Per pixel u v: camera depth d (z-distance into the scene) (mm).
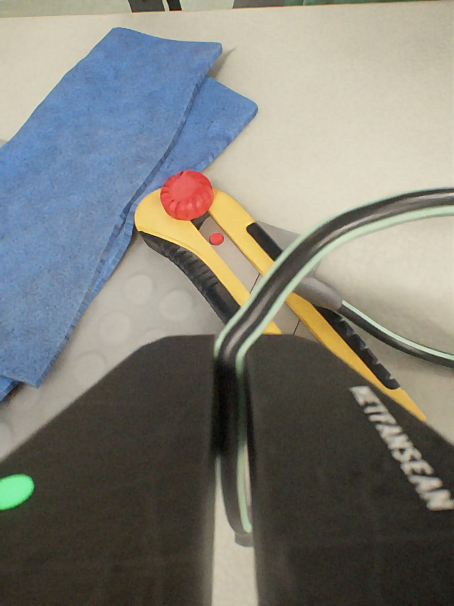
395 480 53
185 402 69
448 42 256
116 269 224
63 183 242
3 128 285
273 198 230
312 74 262
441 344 186
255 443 60
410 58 255
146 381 75
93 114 262
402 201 84
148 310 211
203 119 254
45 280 218
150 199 215
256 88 264
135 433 62
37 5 1669
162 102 256
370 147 234
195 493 51
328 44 270
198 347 87
